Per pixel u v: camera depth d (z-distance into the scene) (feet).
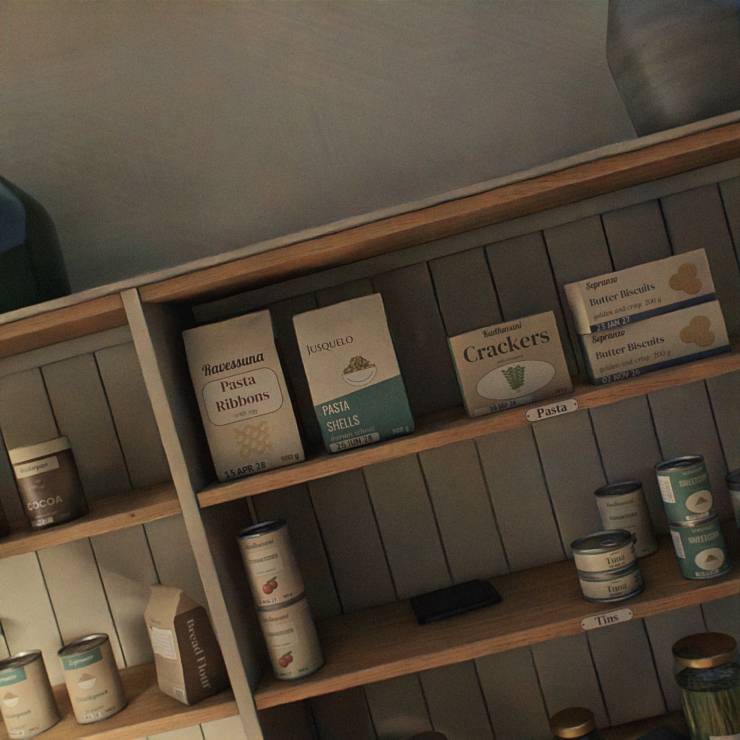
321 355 4.029
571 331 4.698
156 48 4.772
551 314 3.957
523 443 4.748
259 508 4.845
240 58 4.752
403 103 4.721
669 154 3.749
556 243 4.674
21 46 4.810
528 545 4.780
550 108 4.682
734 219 4.618
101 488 4.885
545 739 4.840
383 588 4.836
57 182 4.845
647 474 4.723
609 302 3.907
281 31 4.731
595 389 3.863
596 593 3.990
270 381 4.055
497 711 4.845
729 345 3.920
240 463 4.070
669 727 4.642
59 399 4.867
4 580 4.947
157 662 4.282
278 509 4.840
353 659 4.115
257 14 4.733
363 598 4.846
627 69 4.033
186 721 4.014
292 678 4.050
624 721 4.811
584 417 4.722
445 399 4.755
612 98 4.662
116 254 4.852
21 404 4.880
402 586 4.830
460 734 4.864
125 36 4.777
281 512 4.840
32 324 3.939
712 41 3.816
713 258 4.636
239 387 4.065
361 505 4.815
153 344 3.922
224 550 4.163
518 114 4.693
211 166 4.795
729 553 4.191
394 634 4.307
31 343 4.441
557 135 4.689
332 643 4.418
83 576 4.921
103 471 4.879
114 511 4.099
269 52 4.742
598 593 3.983
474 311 4.718
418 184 4.743
